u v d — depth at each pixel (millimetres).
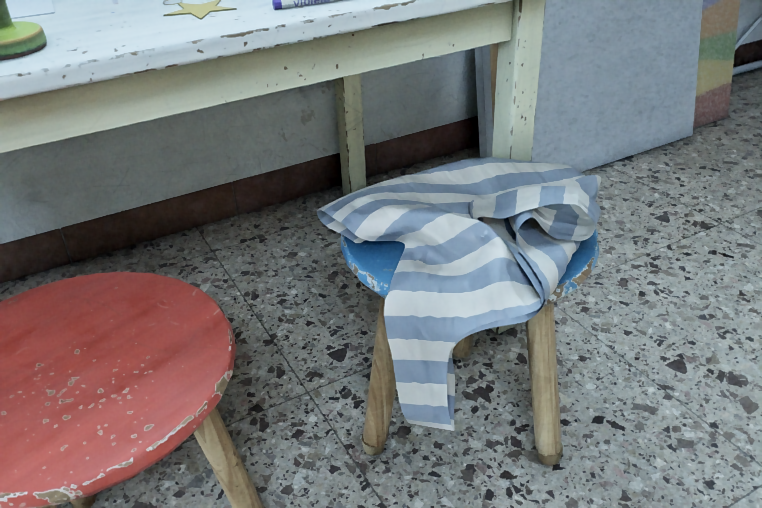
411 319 645
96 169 1170
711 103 1588
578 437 863
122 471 499
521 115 844
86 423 531
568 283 660
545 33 1274
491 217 686
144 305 650
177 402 546
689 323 1034
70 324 631
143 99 627
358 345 1018
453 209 733
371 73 1341
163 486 824
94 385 565
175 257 1227
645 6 1367
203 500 806
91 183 1177
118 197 1211
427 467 834
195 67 636
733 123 1608
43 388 564
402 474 826
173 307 646
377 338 771
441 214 666
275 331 1051
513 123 845
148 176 1220
